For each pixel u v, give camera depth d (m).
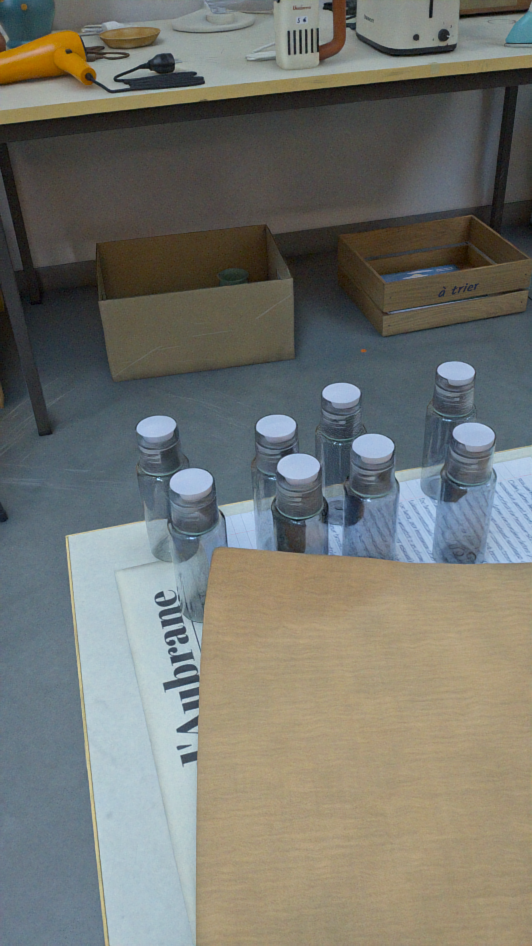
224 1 1.600
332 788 0.424
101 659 0.503
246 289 2.087
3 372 2.246
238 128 2.492
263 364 2.220
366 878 0.388
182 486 0.470
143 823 0.418
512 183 2.821
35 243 2.544
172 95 1.603
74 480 1.858
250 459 1.892
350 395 0.538
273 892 0.384
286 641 0.494
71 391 2.154
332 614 0.505
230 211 2.637
